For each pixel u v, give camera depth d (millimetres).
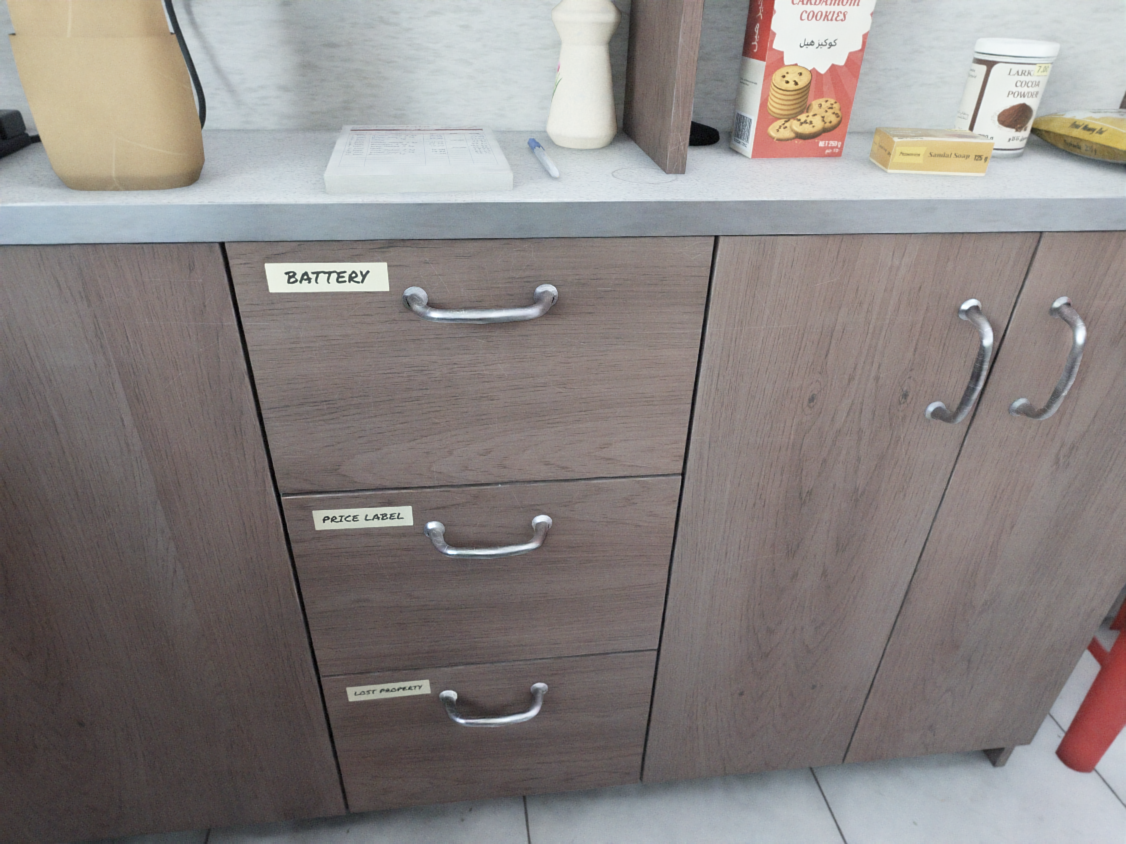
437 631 826
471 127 757
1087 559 897
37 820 915
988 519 839
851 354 699
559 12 691
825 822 1081
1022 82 729
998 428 769
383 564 765
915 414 746
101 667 793
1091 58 858
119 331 601
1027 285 682
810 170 694
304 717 875
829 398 723
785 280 649
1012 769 1162
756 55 700
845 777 1143
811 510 798
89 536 702
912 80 846
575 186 621
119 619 761
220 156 679
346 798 993
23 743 840
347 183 580
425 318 588
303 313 612
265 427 664
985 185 662
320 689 863
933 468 788
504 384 670
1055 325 710
